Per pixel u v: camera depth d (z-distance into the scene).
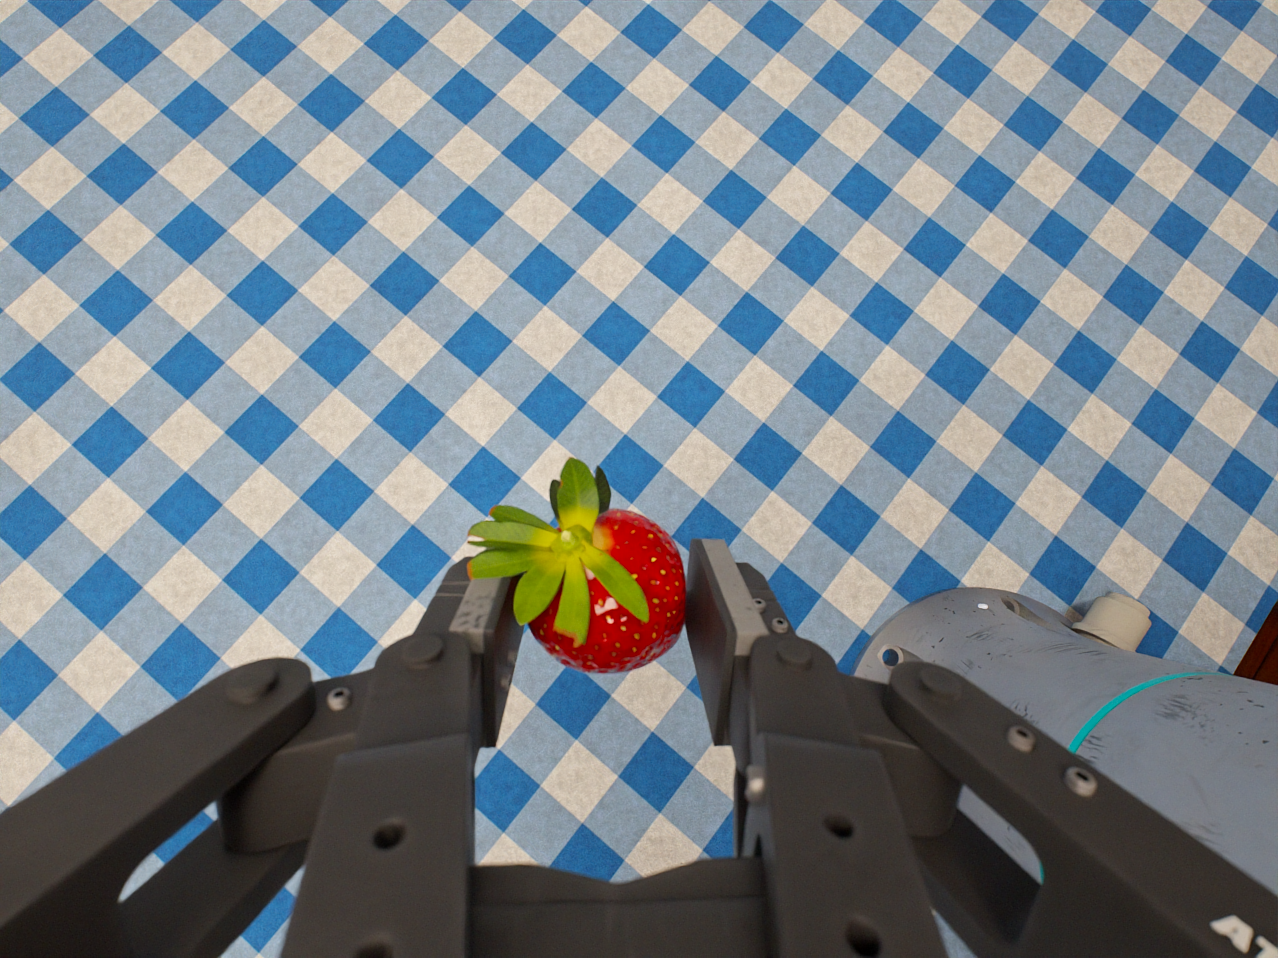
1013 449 0.318
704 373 0.317
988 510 0.312
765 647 0.080
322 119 0.330
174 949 0.057
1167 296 0.337
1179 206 0.347
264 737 0.061
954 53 0.356
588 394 0.312
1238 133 0.357
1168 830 0.056
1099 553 0.311
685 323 0.321
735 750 0.084
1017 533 0.311
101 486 0.293
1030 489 0.315
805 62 0.351
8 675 0.278
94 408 0.299
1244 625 0.309
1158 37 0.365
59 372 0.301
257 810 0.064
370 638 0.288
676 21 0.351
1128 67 0.361
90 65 0.329
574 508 0.104
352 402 0.306
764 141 0.341
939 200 0.340
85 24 0.333
